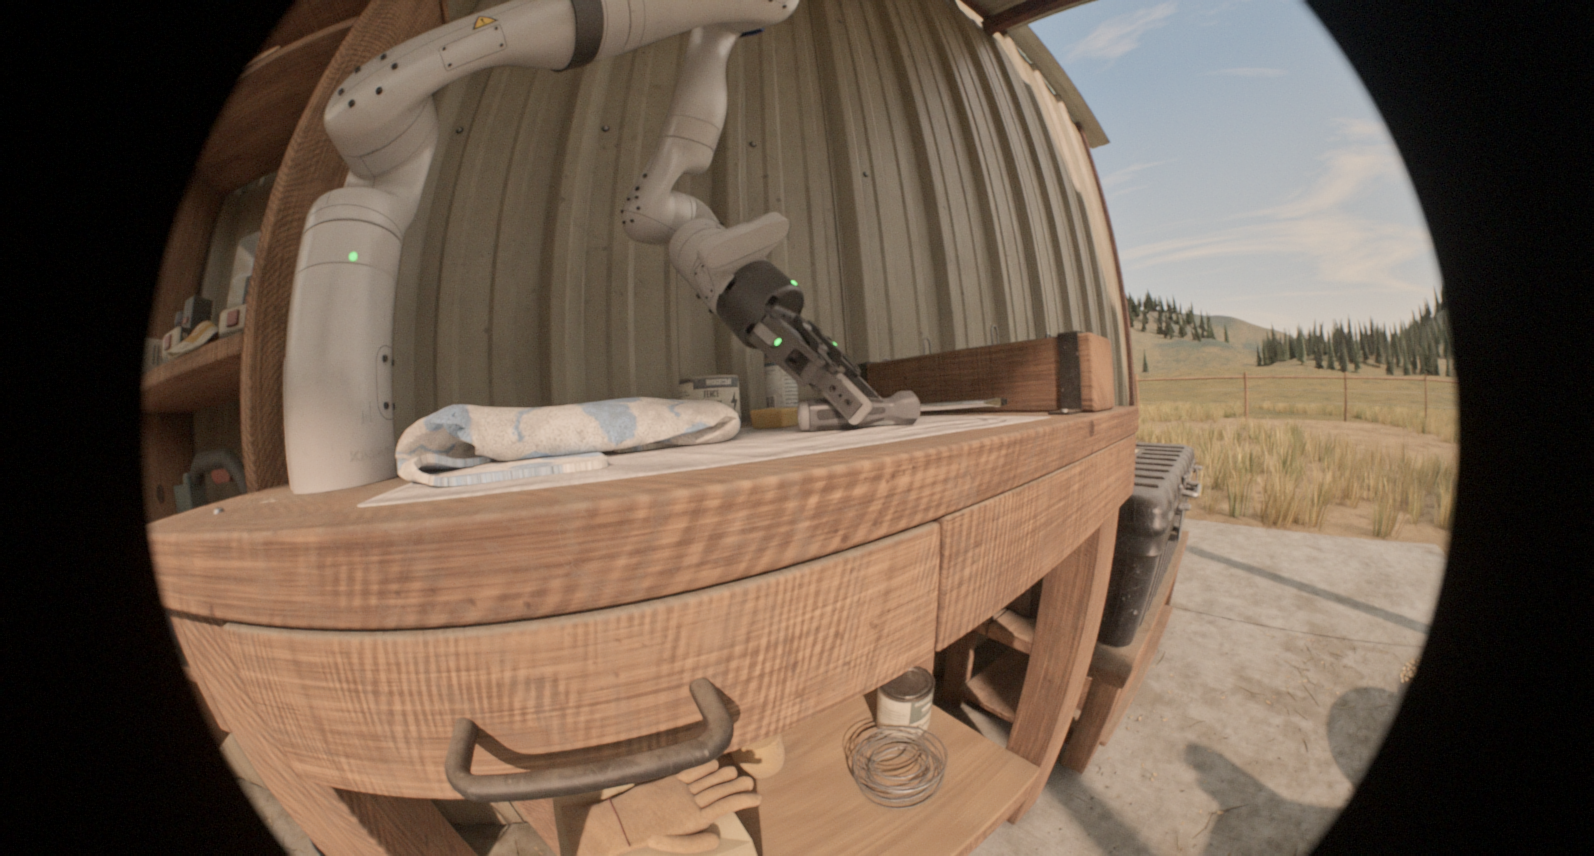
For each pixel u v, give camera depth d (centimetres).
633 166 57.4
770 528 14.6
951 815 40.2
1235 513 156.1
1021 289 121.6
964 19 114.3
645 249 60.6
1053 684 45.8
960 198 104.0
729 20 26.7
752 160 69.6
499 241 47.3
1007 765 47.7
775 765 54.0
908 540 18.6
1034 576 26.6
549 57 18.4
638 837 27.4
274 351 14.1
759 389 72.6
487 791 5.9
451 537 8.9
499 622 10.2
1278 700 33.6
